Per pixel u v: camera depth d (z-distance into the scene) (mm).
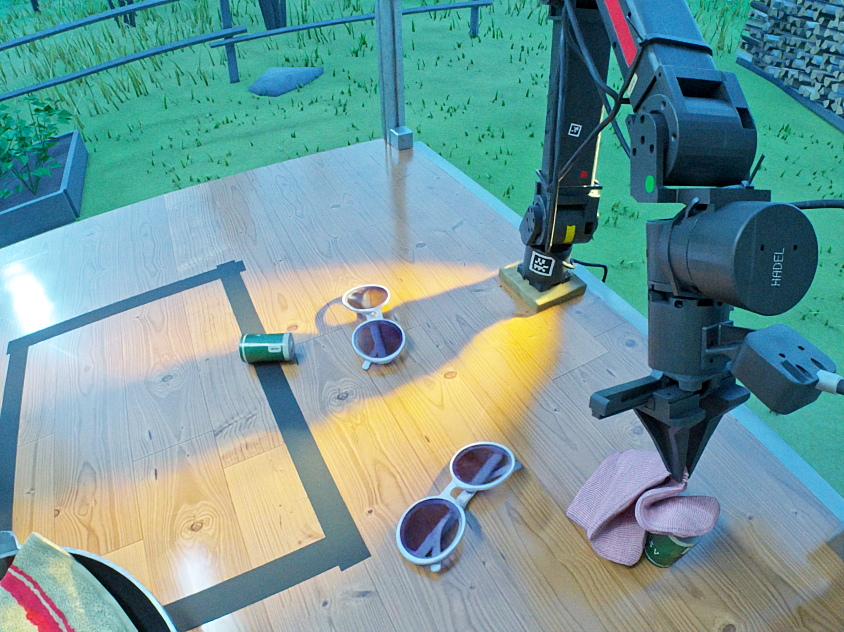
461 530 388
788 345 253
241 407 516
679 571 381
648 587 374
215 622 356
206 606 365
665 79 271
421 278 674
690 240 263
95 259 726
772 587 362
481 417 505
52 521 410
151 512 424
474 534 414
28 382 538
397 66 902
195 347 581
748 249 225
